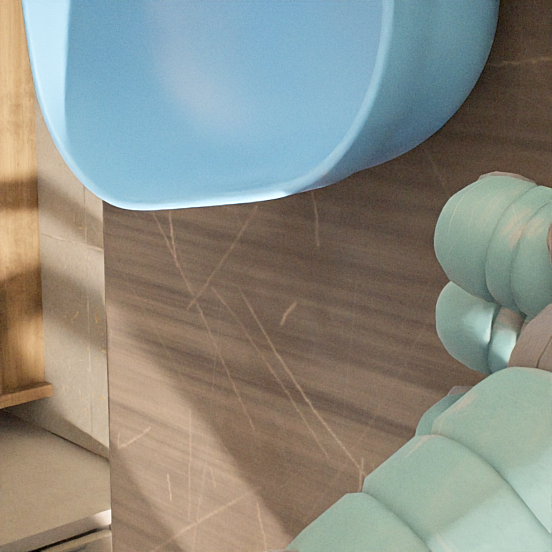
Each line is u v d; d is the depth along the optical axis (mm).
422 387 243
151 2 260
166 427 311
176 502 312
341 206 252
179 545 314
